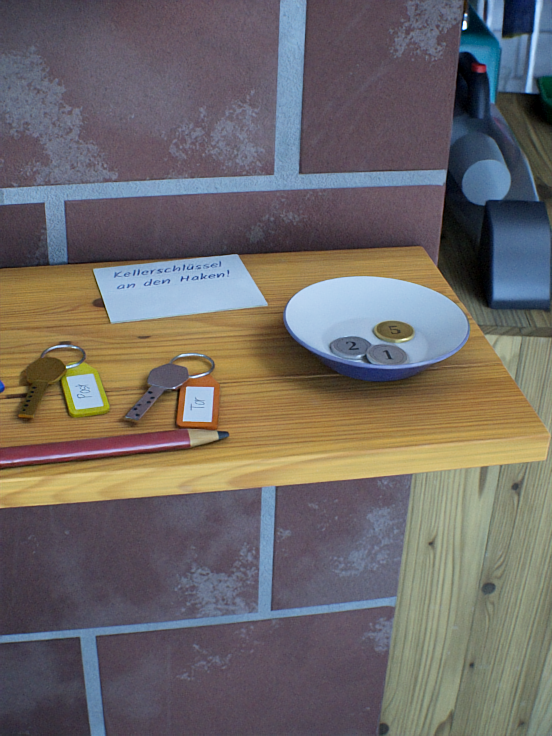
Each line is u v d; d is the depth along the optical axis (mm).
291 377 637
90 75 694
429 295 681
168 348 660
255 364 648
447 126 758
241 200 758
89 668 955
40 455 553
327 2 698
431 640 1163
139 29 685
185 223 759
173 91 710
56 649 935
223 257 766
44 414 595
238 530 904
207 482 568
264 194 759
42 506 856
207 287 727
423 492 1062
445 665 1183
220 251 774
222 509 890
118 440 565
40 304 702
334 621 978
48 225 741
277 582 941
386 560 952
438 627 1153
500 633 1158
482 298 1034
